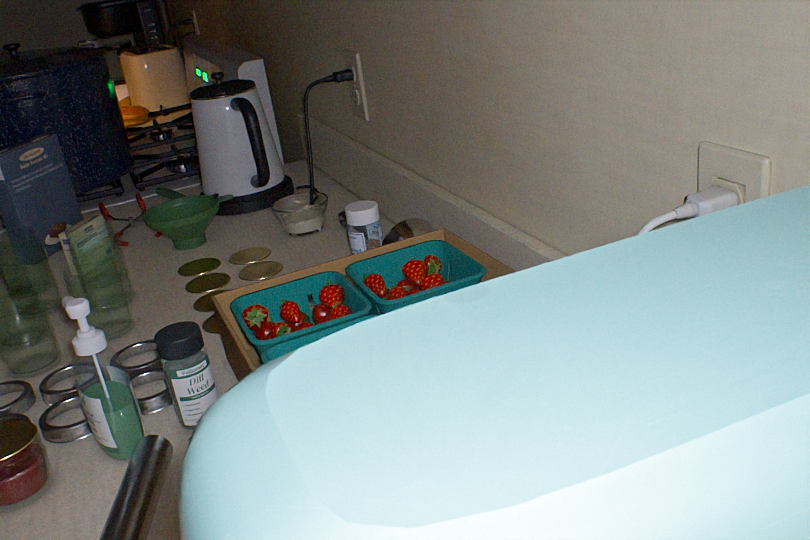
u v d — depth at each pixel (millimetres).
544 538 145
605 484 152
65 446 824
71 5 3924
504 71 871
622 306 213
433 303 230
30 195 1336
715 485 154
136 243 1382
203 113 1407
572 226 830
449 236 998
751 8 538
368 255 979
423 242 992
